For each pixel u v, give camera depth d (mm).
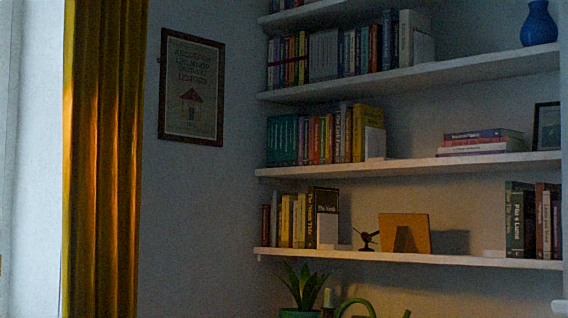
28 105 2700
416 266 2751
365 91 2854
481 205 2579
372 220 2912
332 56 2860
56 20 2596
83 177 2427
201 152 2884
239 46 3049
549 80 2437
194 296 2825
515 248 2246
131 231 2504
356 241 2961
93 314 2374
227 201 2962
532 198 2281
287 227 2947
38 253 2562
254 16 3116
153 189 2721
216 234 2915
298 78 2982
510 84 2536
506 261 2239
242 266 2999
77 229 2400
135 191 2508
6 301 2695
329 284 3045
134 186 2508
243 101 3049
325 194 2918
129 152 2541
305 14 2960
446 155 2457
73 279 2392
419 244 2587
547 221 2185
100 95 2484
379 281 2866
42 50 2654
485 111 2596
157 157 2741
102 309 2457
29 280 2594
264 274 3080
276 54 3083
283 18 3024
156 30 2767
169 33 2786
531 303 2424
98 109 2486
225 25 3002
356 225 2968
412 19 2619
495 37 2590
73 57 2379
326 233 2889
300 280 2975
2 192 2699
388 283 2835
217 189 2930
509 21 2556
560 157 2144
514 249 2248
